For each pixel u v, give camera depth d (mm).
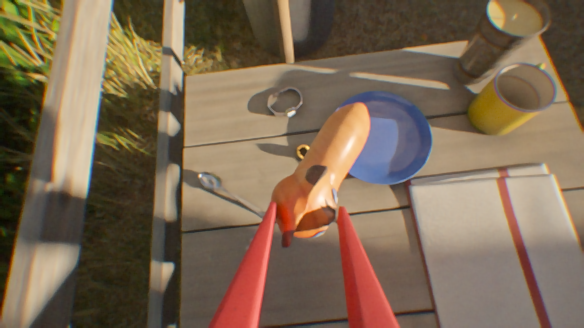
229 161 506
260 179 492
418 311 432
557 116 497
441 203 454
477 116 480
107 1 677
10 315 405
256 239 168
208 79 562
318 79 547
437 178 471
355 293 140
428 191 461
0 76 1131
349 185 480
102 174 1281
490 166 476
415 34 1437
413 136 491
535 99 453
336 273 439
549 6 1449
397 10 1483
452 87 526
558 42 1381
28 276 421
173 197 897
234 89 551
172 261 843
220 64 1454
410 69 543
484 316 404
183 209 483
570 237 427
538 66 443
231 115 534
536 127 493
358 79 542
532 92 457
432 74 537
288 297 432
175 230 885
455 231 441
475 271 423
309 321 421
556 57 1356
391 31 1444
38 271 430
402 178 461
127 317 1101
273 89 546
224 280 445
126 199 1248
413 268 435
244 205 479
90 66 594
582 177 462
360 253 163
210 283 445
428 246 438
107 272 1156
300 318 422
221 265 452
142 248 1173
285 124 522
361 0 1520
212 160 508
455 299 413
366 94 512
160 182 867
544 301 406
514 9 425
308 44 1354
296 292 434
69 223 496
